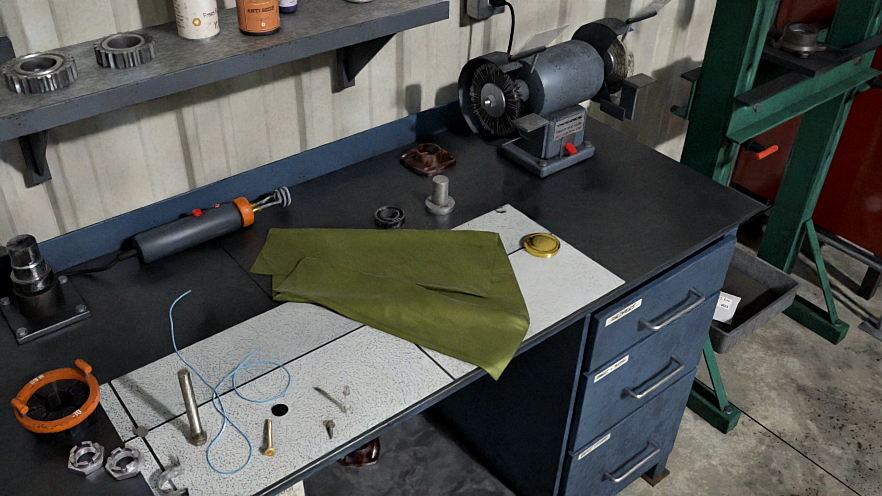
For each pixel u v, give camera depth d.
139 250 1.426
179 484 1.073
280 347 1.291
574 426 1.651
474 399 1.911
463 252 1.500
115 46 1.236
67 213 1.423
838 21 2.235
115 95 1.139
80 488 1.065
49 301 1.305
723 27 1.838
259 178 1.617
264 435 1.145
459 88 1.665
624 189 1.701
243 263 1.467
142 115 1.440
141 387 1.213
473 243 1.519
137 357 1.266
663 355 1.741
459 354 1.284
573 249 1.522
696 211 1.639
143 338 1.301
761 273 2.668
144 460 1.100
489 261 1.479
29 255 1.258
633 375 1.690
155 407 1.182
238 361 1.263
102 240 1.459
